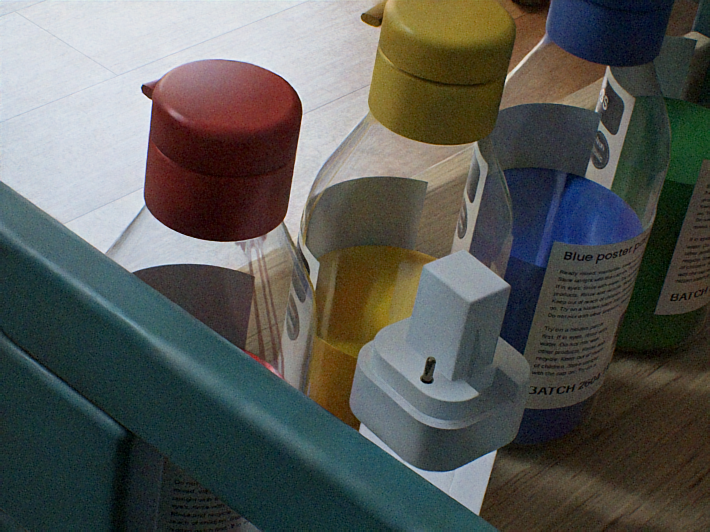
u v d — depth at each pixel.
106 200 1.861
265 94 0.392
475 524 0.323
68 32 2.134
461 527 0.321
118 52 2.113
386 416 0.397
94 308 0.361
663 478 0.567
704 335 0.634
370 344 0.407
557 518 0.545
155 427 0.362
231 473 0.350
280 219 0.403
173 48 2.139
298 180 1.945
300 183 1.941
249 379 0.346
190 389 0.348
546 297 0.524
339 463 0.331
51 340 0.376
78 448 0.386
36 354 0.382
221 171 0.383
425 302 0.390
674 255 0.586
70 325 0.369
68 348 0.373
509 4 2.367
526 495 0.551
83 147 1.936
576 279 0.520
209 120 0.380
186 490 0.425
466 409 0.389
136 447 0.377
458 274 0.386
